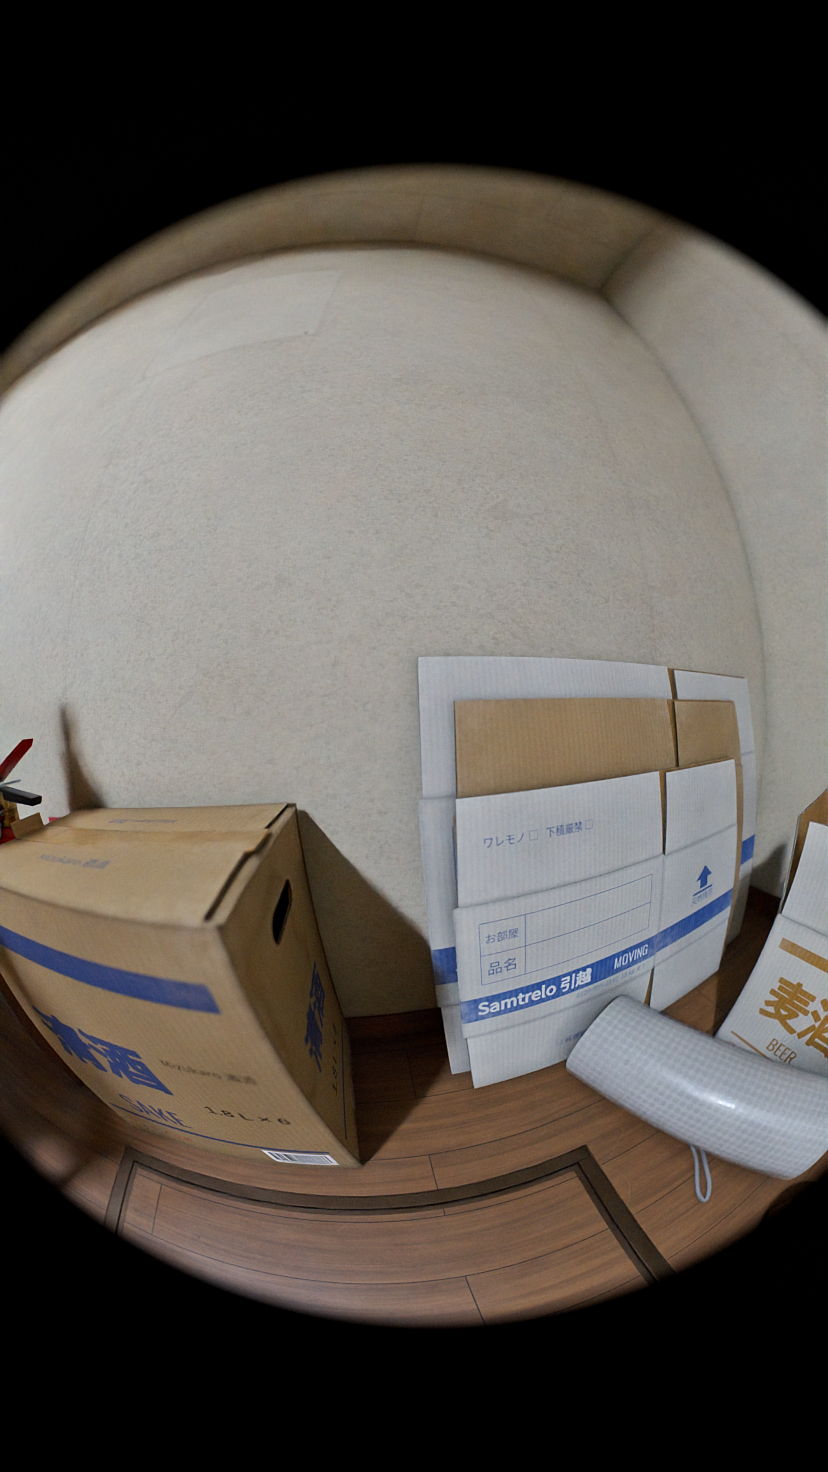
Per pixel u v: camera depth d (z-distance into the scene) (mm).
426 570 372
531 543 393
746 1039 202
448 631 385
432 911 357
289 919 262
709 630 476
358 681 371
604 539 414
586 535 408
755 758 498
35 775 275
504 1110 267
